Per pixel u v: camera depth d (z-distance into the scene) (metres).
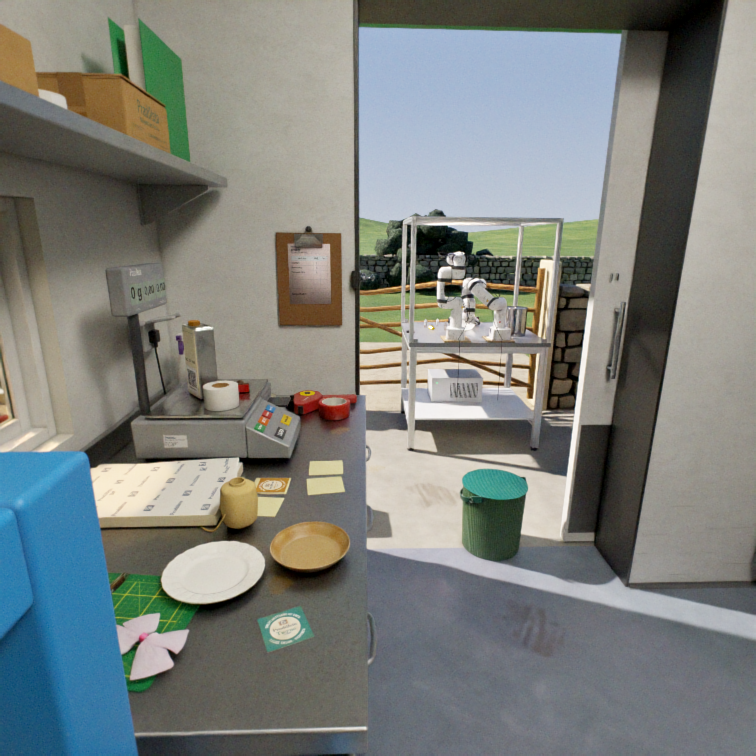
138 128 1.047
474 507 2.312
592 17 1.754
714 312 1.856
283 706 0.626
